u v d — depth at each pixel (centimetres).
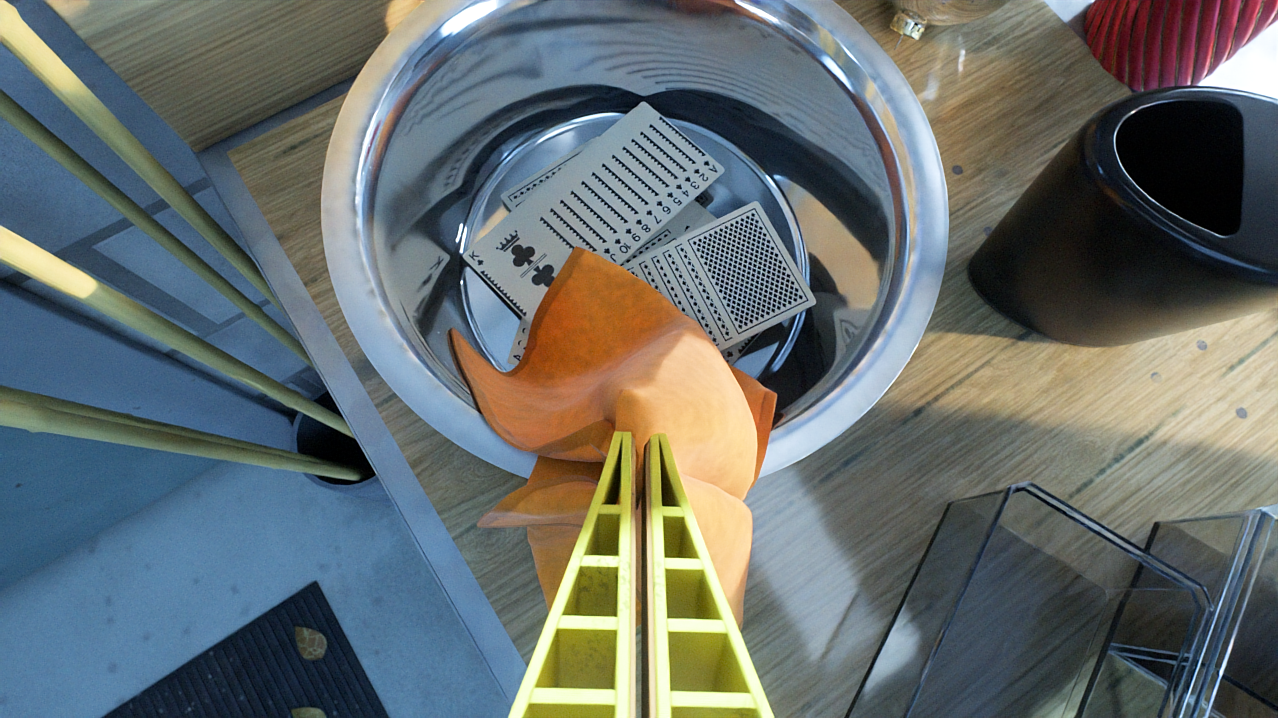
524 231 31.9
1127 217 23.0
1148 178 28.6
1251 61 37.8
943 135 35.4
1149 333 29.1
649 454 16.4
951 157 35.1
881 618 28.8
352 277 23.8
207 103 31.2
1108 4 36.1
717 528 20.0
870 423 31.1
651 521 14.7
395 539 110.6
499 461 22.4
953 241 33.8
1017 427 31.4
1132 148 27.1
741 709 11.5
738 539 21.3
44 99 31.3
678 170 32.6
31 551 100.3
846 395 23.6
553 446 19.5
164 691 102.8
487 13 27.9
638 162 32.8
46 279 22.1
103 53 26.7
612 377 21.4
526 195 32.8
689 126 34.6
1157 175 28.4
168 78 29.1
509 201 32.7
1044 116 36.0
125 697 102.6
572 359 29.3
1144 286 25.1
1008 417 31.5
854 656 28.3
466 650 106.7
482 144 31.8
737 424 20.6
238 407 63.1
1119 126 23.5
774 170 33.5
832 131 29.6
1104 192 23.2
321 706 103.1
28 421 26.9
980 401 31.6
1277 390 32.5
